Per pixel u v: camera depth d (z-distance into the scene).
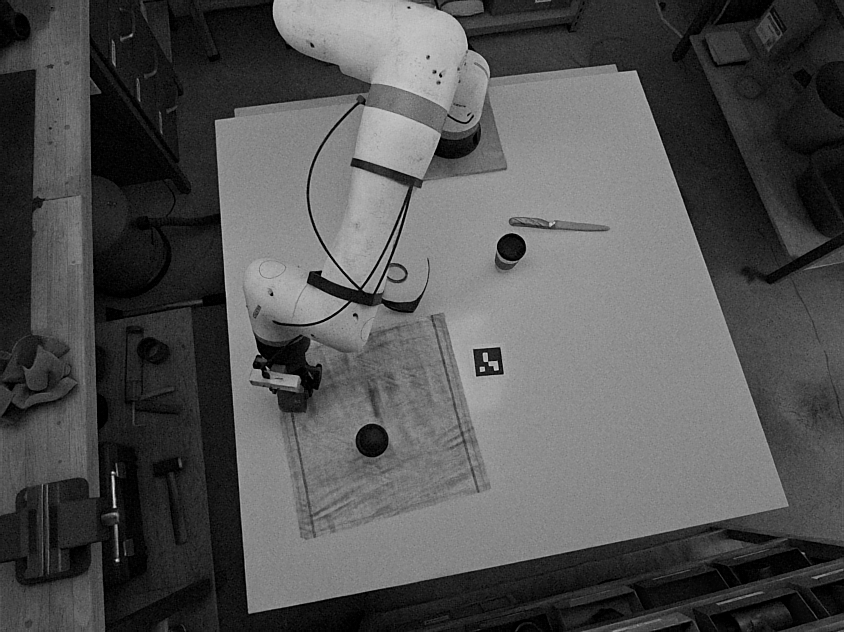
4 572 0.938
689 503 1.108
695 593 1.420
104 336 1.812
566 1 2.384
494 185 1.320
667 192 1.331
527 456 1.126
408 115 0.752
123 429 1.722
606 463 1.127
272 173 1.309
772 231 2.216
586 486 1.112
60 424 1.019
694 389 1.182
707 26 2.324
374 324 1.202
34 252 1.123
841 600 1.114
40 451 1.002
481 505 1.093
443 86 0.760
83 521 0.886
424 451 1.121
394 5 0.739
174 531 1.613
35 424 1.017
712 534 1.753
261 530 1.064
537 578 1.696
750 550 1.461
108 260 1.736
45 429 1.015
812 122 1.985
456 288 1.234
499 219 1.292
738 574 1.438
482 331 1.205
